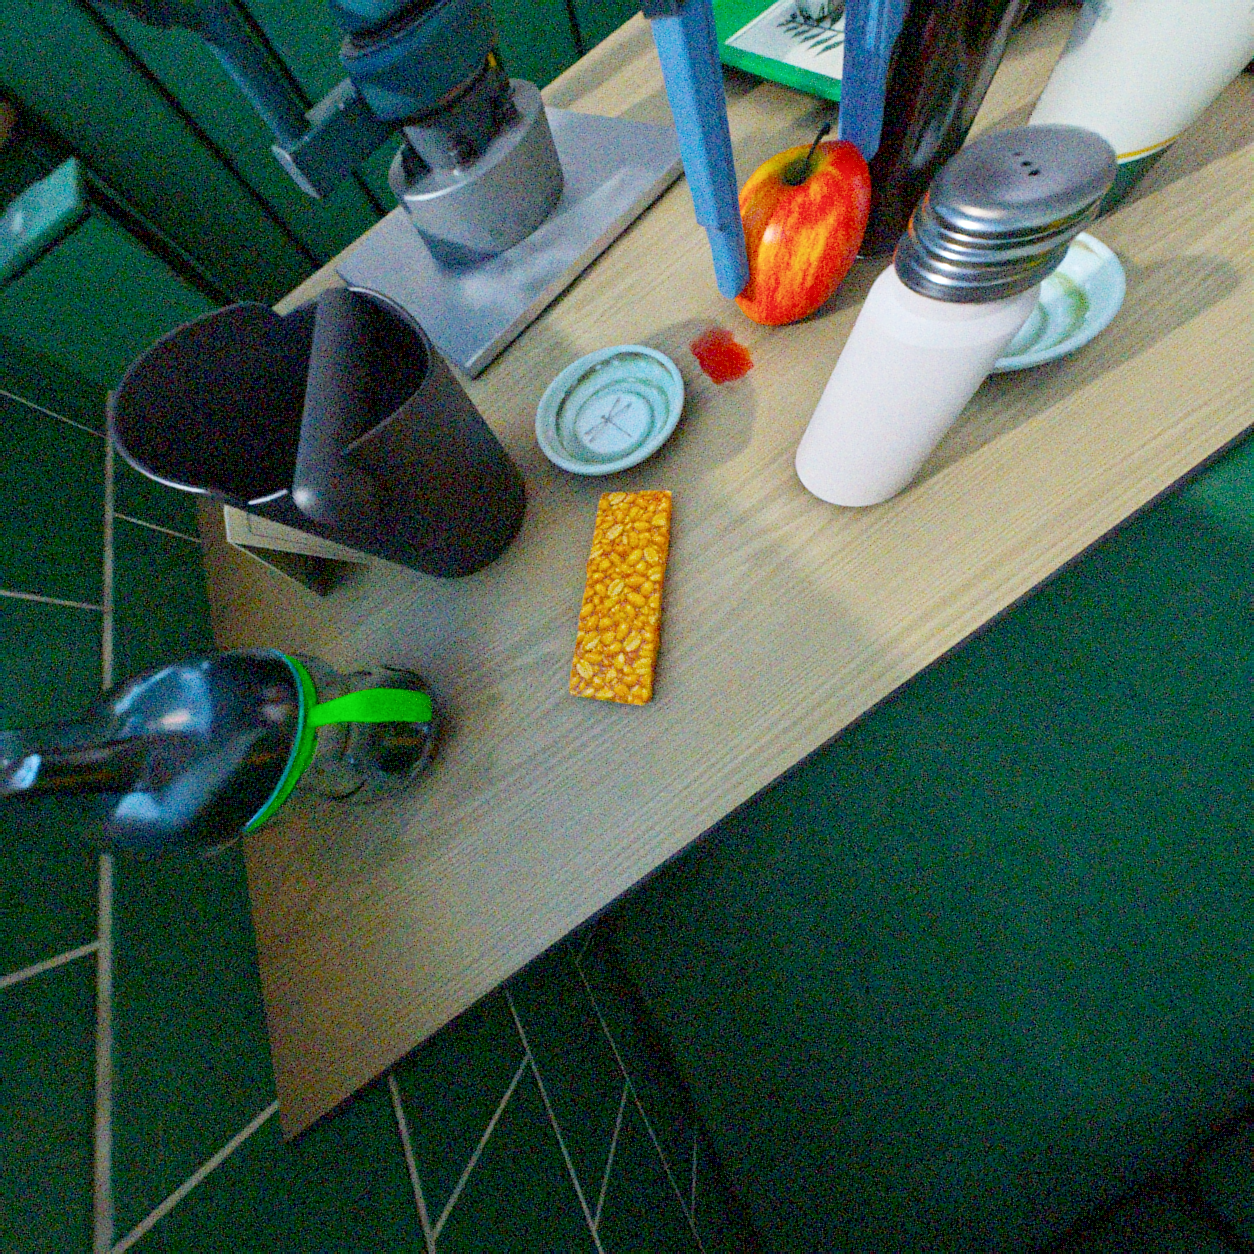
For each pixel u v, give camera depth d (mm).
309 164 246
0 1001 126
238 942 181
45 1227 111
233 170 569
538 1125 241
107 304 215
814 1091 320
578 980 346
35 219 200
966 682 374
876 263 216
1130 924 303
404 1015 159
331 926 179
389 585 237
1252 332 155
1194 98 145
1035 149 81
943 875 338
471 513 181
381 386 197
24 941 136
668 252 265
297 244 644
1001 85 233
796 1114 318
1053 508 154
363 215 650
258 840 204
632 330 251
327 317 145
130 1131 131
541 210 290
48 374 285
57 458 252
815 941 346
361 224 656
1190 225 176
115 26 450
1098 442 157
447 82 227
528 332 278
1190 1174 264
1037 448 163
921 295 96
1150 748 329
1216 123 188
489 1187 202
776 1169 312
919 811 355
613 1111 292
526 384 261
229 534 188
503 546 217
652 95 336
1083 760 337
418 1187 180
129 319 223
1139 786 324
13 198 373
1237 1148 251
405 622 224
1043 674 361
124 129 493
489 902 164
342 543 165
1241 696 325
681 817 155
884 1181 296
